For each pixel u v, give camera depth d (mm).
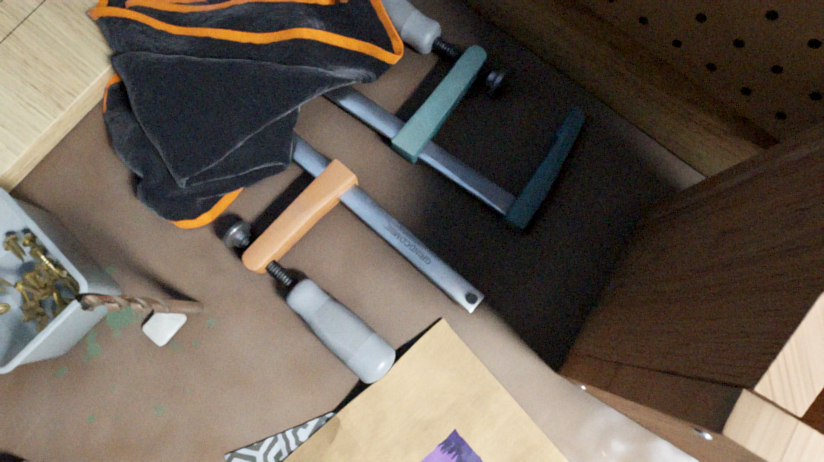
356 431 345
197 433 351
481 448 343
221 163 375
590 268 371
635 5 290
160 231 380
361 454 342
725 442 176
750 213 227
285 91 354
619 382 256
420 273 371
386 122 379
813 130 216
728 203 253
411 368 351
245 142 374
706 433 183
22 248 355
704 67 293
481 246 375
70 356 363
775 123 290
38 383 359
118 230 380
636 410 260
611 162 386
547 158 365
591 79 380
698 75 301
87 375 360
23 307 341
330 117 396
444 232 377
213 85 355
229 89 356
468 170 372
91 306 243
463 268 372
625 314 299
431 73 402
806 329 159
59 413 355
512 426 348
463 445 342
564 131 368
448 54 387
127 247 378
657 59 318
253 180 380
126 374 360
